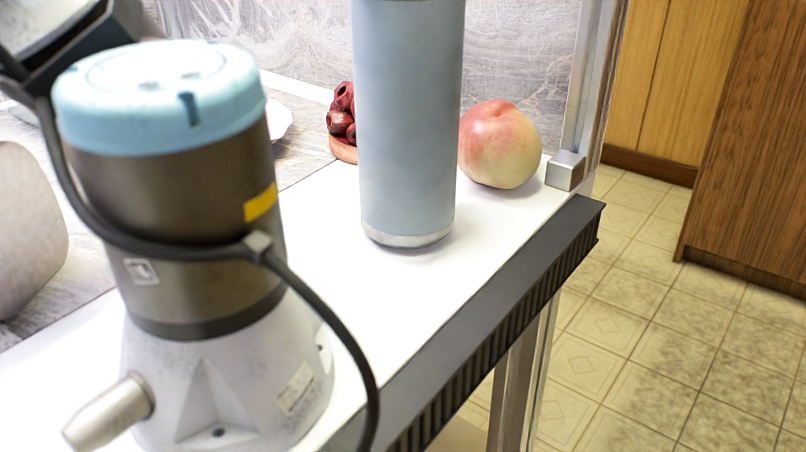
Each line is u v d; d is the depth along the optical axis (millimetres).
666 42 1777
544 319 680
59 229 479
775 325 1420
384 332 425
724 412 1220
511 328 465
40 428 363
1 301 423
